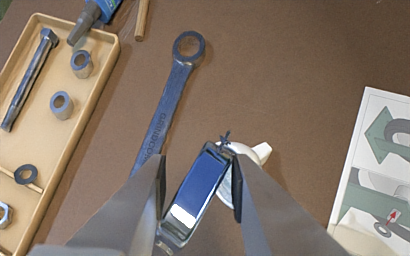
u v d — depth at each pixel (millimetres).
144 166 177
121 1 419
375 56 312
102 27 415
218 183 170
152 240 156
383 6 324
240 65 348
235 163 174
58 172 356
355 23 327
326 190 290
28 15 459
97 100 380
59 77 406
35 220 347
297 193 296
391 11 320
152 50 384
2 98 422
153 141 341
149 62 381
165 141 346
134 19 405
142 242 128
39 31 438
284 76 331
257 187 140
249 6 366
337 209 283
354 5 332
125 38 400
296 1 351
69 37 382
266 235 105
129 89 377
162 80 369
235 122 331
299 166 302
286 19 349
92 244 109
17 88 420
